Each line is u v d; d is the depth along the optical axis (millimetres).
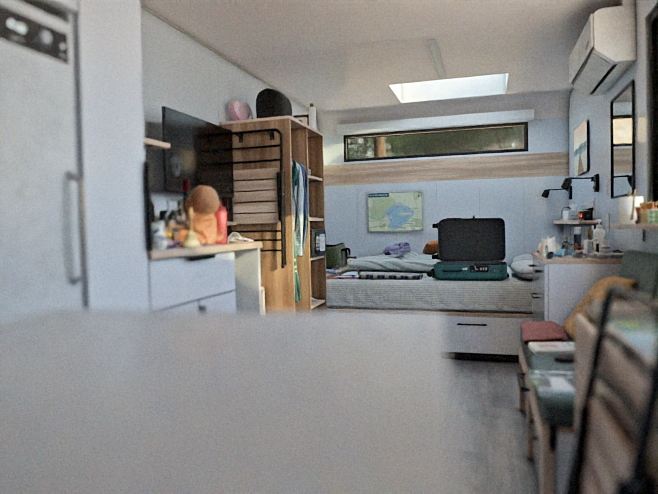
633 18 2487
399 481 244
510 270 4369
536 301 3123
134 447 287
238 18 2781
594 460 1010
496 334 3558
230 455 276
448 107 4859
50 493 237
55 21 1333
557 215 4683
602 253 2748
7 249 1197
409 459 267
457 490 234
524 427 2451
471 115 4792
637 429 769
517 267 3738
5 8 1187
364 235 5248
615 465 864
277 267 3259
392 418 325
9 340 581
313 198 3871
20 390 394
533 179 4732
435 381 400
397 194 5105
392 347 515
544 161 4695
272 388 391
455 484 239
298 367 449
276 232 3249
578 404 1427
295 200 3353
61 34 1350
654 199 2344
